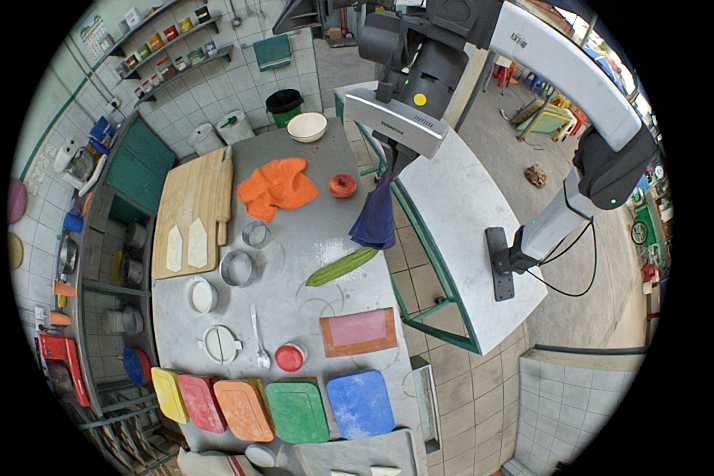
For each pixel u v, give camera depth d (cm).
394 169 25.9
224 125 143.6
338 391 29.3
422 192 48.7
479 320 36.0
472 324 35.9
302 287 44.0
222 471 15.1
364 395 28.6
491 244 41.5
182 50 79.8
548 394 48.3
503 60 154.5
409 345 108.5
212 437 26.5
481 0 5.6
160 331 39.1
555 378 48.7
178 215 51.1
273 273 45.4
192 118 143.5
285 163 53.2
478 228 44.3
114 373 59.2
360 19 226.0
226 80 123.4
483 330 35.0
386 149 22.7
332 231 48.6
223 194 49.6
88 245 57.4
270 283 44.5
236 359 37.5
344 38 273.1
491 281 39.1
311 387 29.8
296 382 30.9
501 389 83.8
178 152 172.8
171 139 152.9
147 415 63.4
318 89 160.2
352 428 25.6
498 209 45.9
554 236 19.9
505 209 45.8
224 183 51.0
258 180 54.4
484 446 61.2
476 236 43.6
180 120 138.7
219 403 27.3
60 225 45.8
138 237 114.3
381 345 37.9
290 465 24.6
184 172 57.8
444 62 13.6
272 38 97.8
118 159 88.3
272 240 48.5
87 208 60.5
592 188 9.2
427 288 121.5
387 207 33.5
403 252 131.6
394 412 31.3
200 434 26.3
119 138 85.3
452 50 12.5
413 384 33.9
